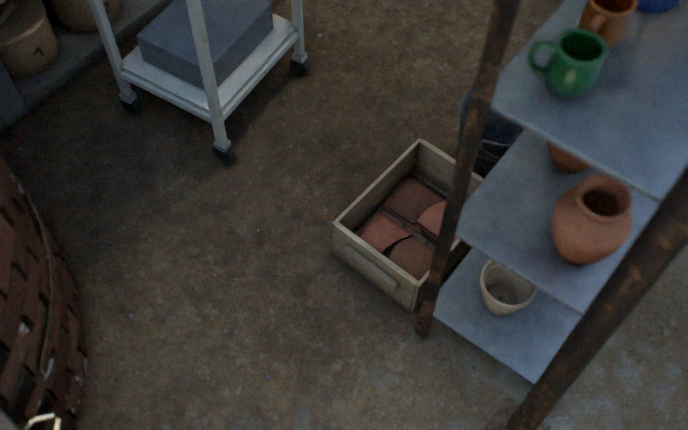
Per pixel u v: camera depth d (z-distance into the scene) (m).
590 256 1.375
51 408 1.693
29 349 1.547
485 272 1.814
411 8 2.674
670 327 2.003
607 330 1.228
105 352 1.933
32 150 2.290
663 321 2.012
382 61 2.527
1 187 1.498
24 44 2.285
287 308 2.012
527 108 1.170
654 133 1.146
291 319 1.994
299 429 1.832
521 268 1.467
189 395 1.874
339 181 2.247
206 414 1.848
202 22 1.803
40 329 1.612
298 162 2.284
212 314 1.998
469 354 1.949
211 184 2.232
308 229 2.151
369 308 2.017
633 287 1.098
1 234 1.453
